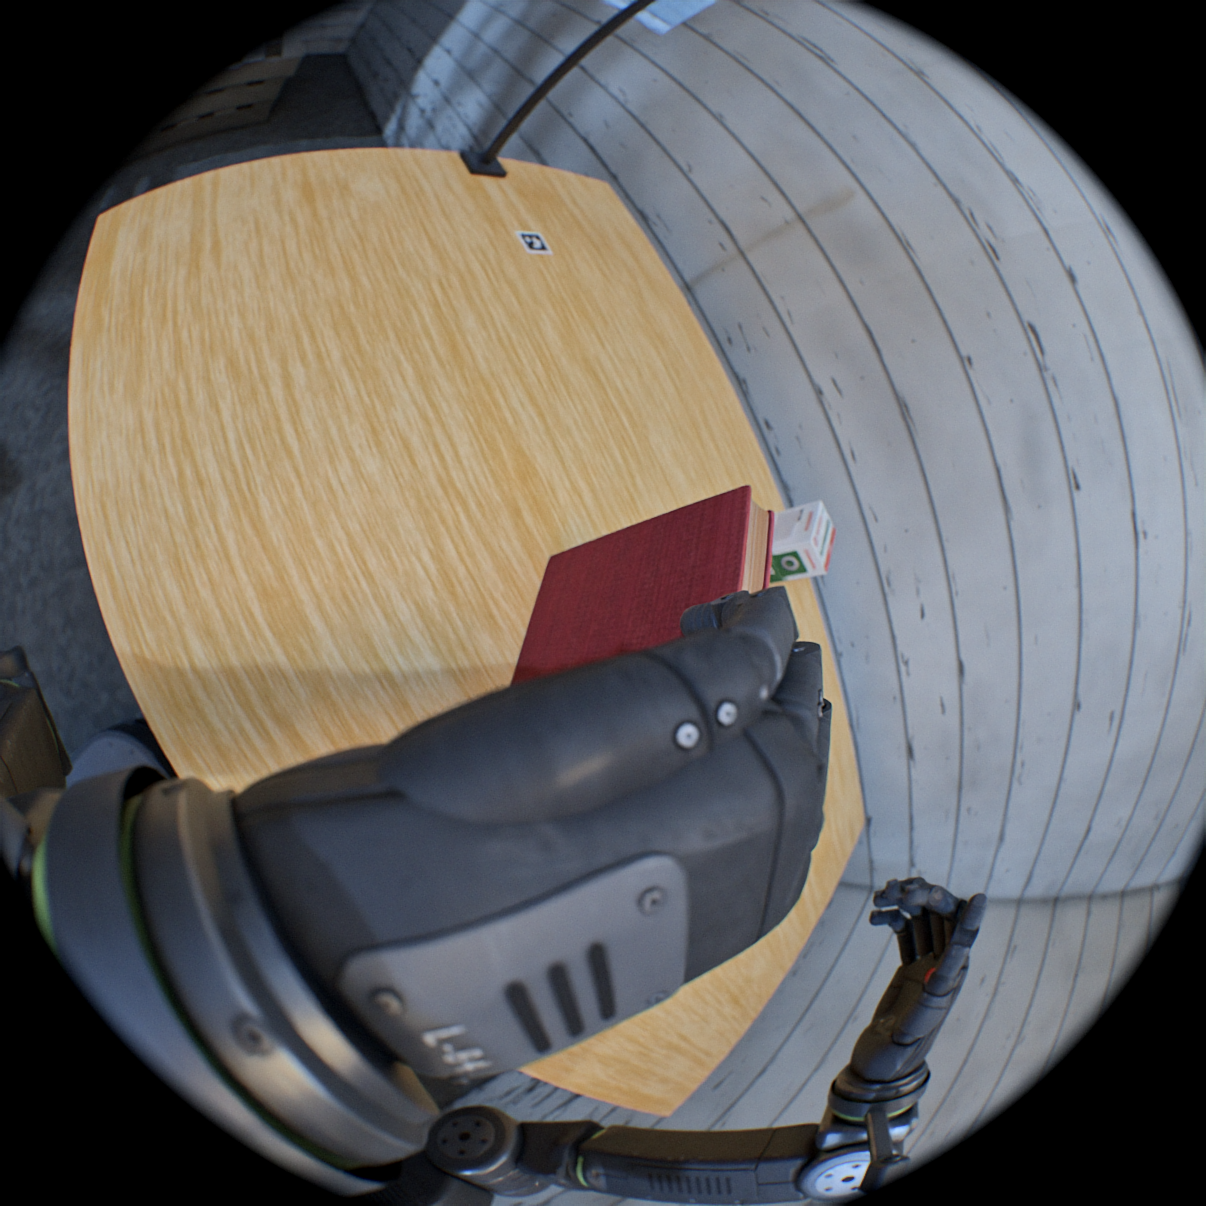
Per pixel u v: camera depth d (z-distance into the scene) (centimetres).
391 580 29.7
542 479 39.4
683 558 24.6
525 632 36.4
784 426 73.4
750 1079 59.7
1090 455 33.3
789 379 68.1
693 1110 54.9
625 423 47.6
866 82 21.4
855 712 88.7
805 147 39.1
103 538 15.1
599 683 5.1
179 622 19.2
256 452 23.5
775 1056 64.4
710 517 24.2
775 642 6.6
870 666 81.6
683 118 46.9
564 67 22.2
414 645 30.2
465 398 35.1
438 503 32.7
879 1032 12.0
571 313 44.8
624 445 47.0
